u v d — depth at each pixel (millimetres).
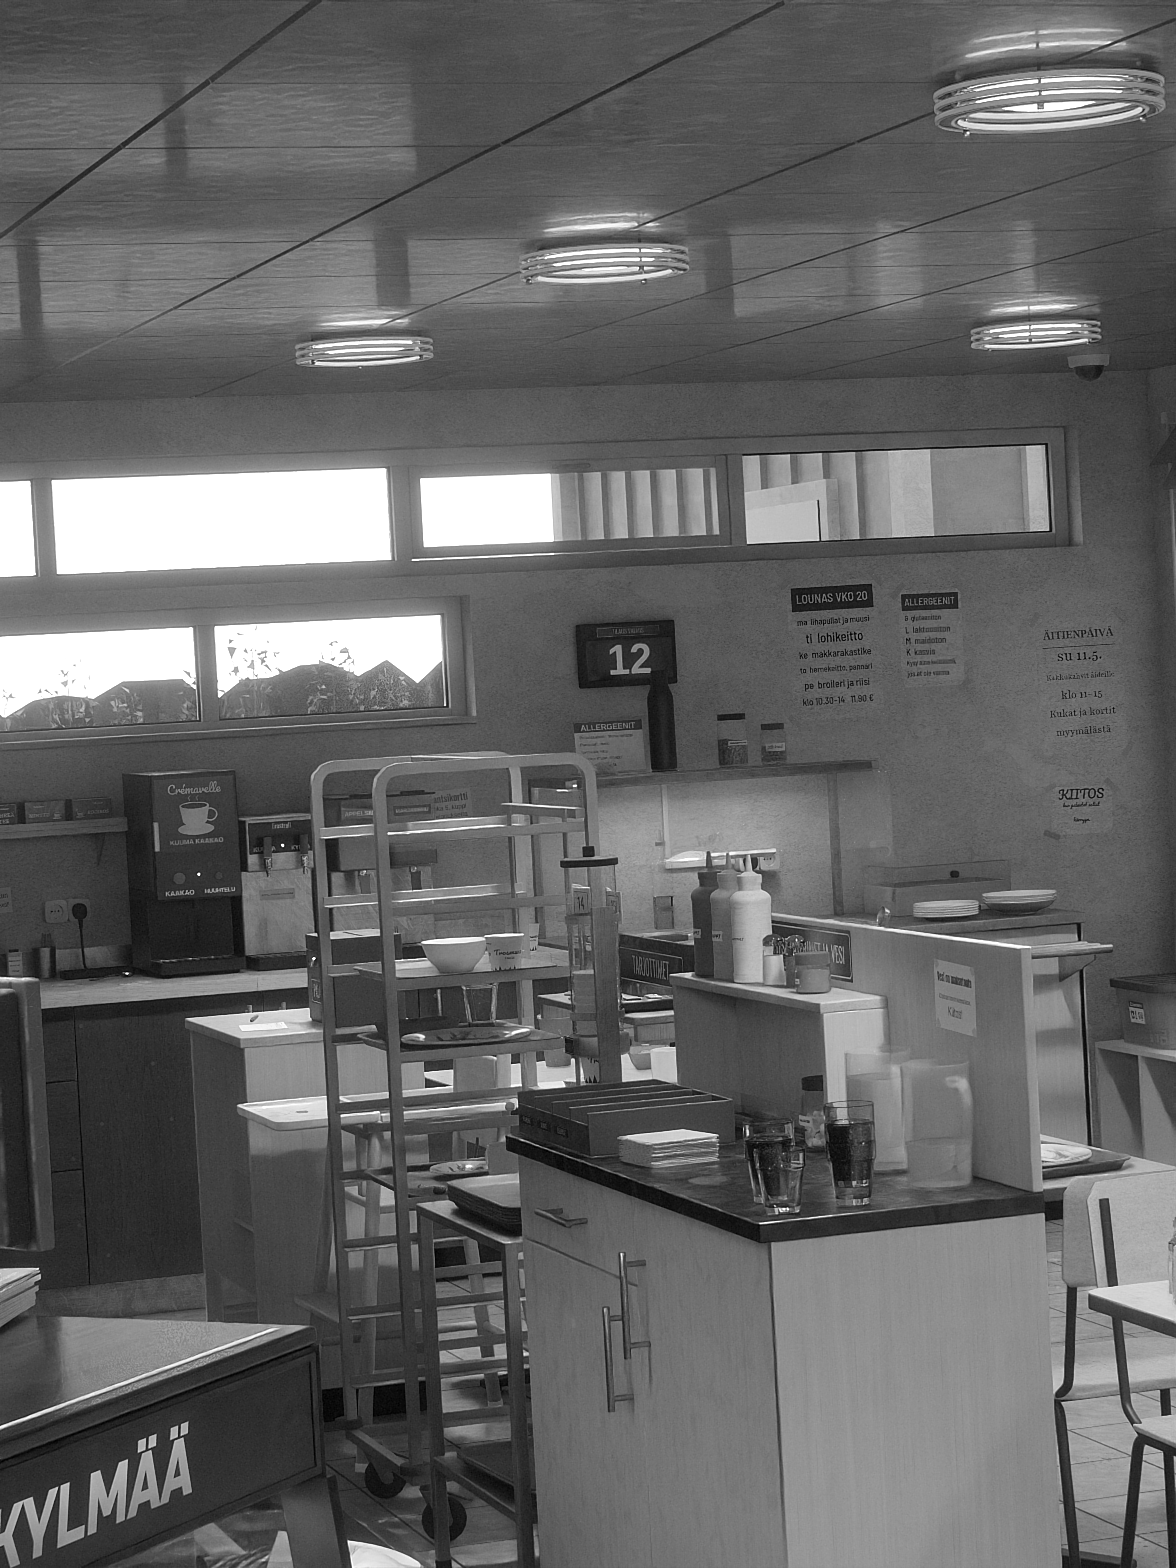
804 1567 5275
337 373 9979
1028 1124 5382
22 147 5498
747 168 6182
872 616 11246
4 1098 2614
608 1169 5871
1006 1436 5374
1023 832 11420
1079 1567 6083
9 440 10393
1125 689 11527
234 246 6907
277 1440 2242
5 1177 2614
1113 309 9283
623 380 10788
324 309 8199
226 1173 8900
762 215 6865
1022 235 7448
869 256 7695
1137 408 11528
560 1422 6249
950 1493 5347
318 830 7589
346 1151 8425
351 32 4659
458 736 10829
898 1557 5322
